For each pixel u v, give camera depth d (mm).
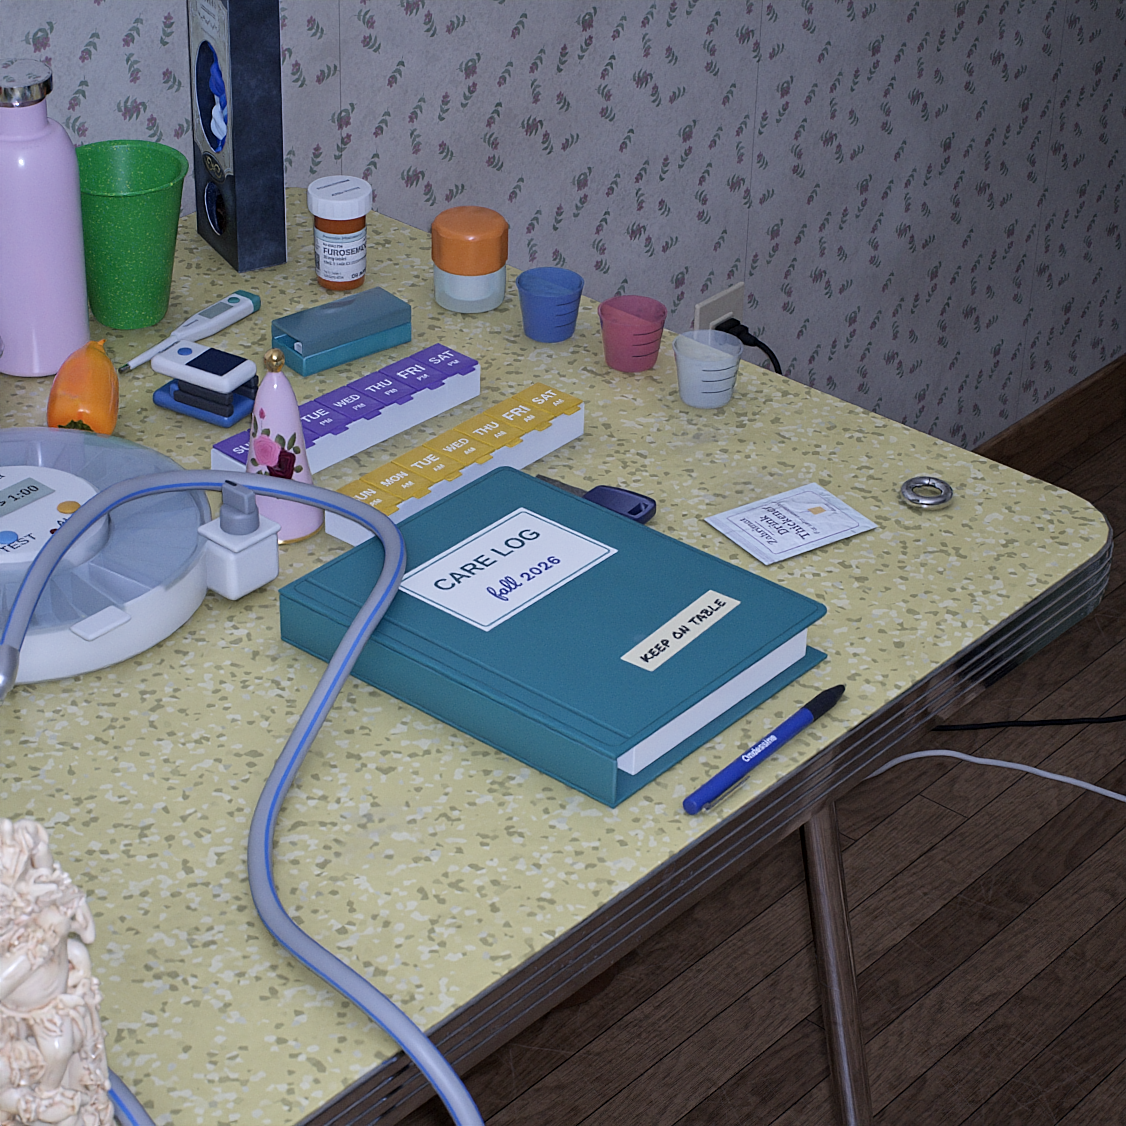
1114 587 3049
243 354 1853
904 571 1647
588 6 2336
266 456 1636
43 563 1521
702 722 1501
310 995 1318
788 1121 2336
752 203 2625
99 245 1837
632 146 2452
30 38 1895
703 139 2529
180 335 1853
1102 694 2876
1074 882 2614
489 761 1478
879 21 2678
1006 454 3173
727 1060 2397
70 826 1422
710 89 2509
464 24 2226
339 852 1410
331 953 1317
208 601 1601
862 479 1735
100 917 1362
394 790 1455
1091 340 3258
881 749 1543
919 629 1595
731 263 2634
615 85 2402
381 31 2156
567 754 1451
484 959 1343
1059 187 3067
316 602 1542
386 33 2161
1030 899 2592
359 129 2177
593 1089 2363
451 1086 1278
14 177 1745
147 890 1381
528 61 2302
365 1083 1273
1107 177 3143
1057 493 1727
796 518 1685
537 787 1460
